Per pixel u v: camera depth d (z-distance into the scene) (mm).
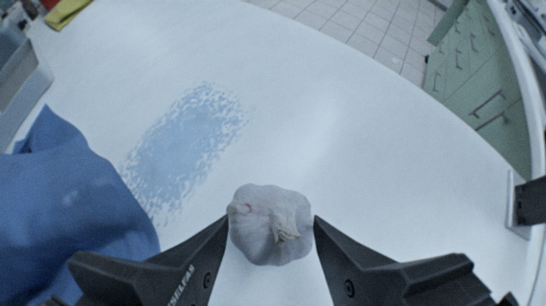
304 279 135
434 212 155
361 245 77
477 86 571
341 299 71
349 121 190
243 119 187
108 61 217
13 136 165
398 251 142
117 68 212
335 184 166
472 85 611
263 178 166
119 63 215
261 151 175
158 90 198
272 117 189
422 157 177
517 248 128
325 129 186
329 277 85
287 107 194
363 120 191
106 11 273
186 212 152
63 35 254
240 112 190
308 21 1610
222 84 202
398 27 1691
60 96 195
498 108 412
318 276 136
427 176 169
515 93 344
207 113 188
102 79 205
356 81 211
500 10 460
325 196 161
